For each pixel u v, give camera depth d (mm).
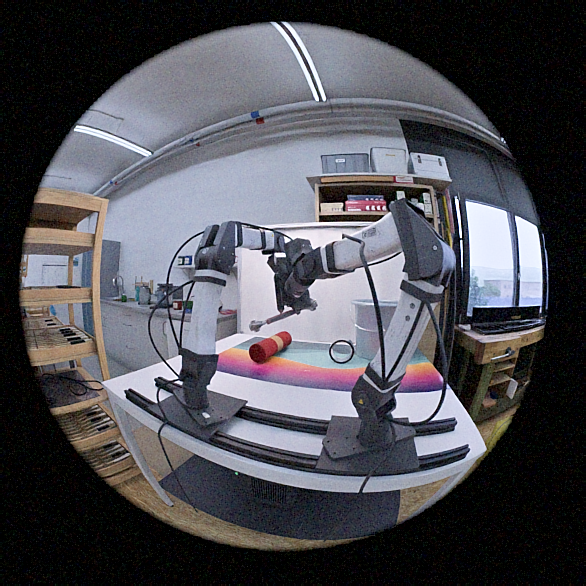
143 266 2875
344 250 413
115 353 2366
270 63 1131
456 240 1355
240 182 2323
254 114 1799
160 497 548
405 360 314
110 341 2401
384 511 449
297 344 1264
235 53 938
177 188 2650
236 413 516
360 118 1860
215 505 558
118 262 3118
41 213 483
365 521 414
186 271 2574
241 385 716
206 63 1007
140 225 2920
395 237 313
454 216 1613
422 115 1373
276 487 597
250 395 648
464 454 208
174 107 1583
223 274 528
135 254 2953
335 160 1648
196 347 476
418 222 267
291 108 1693
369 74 1124
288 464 330
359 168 1594
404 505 539
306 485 313
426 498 498
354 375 802
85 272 2867
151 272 2808
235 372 826
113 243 2975
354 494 645
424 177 1365
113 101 982
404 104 1314
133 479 650
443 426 346
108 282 2928
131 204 3045
